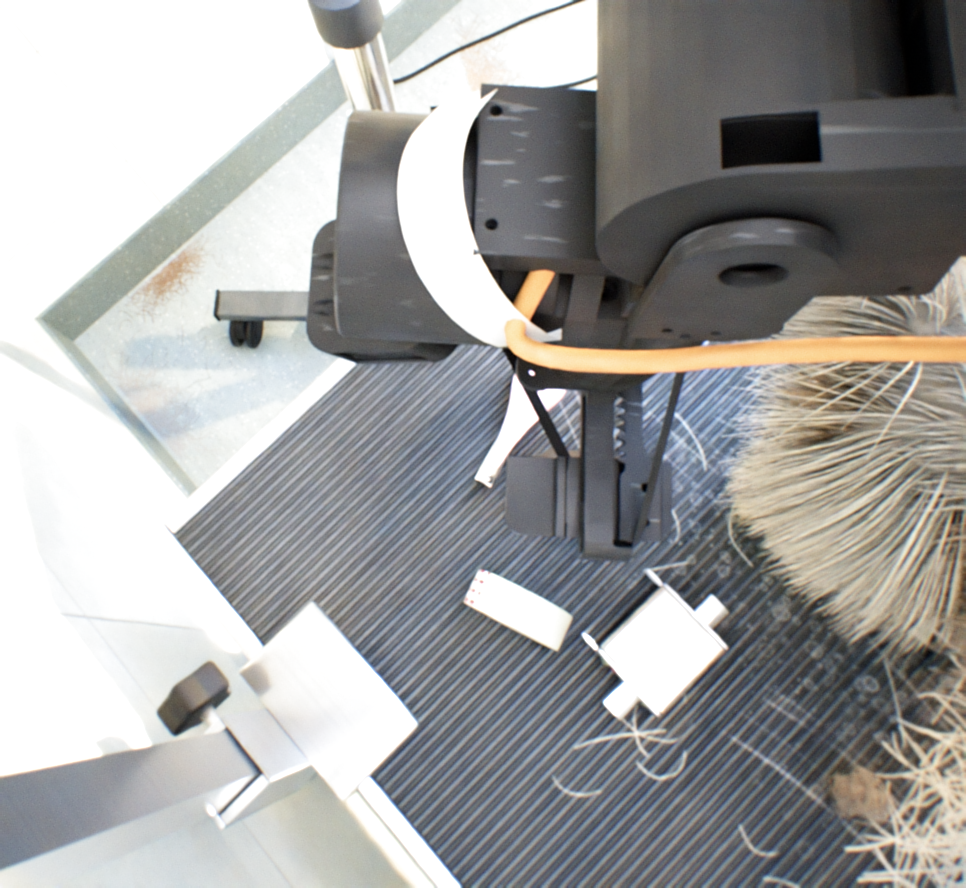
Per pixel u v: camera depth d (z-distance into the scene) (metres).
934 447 0.347
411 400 0.600
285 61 1.425
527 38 1.604
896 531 0.365
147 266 1.527
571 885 0.507
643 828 0.512
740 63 0.174
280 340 1.487
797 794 0.508
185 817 0.391
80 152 1.253
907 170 0.162
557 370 0.344
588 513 0.344
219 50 1.306
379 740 0.532
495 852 0.516
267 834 0.600
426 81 1.601
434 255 0.235
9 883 0.254
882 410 0.367
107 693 0.563
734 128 0.174
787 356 0.232
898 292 0.212
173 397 1.477
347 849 0.709
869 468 0.363
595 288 0.242
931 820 0.497
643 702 0.506
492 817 0.522
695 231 0.185
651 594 0.535
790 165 0.165
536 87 0.241
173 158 1.396
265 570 0.578
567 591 0.554
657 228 0.189
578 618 0.548
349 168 0.242
